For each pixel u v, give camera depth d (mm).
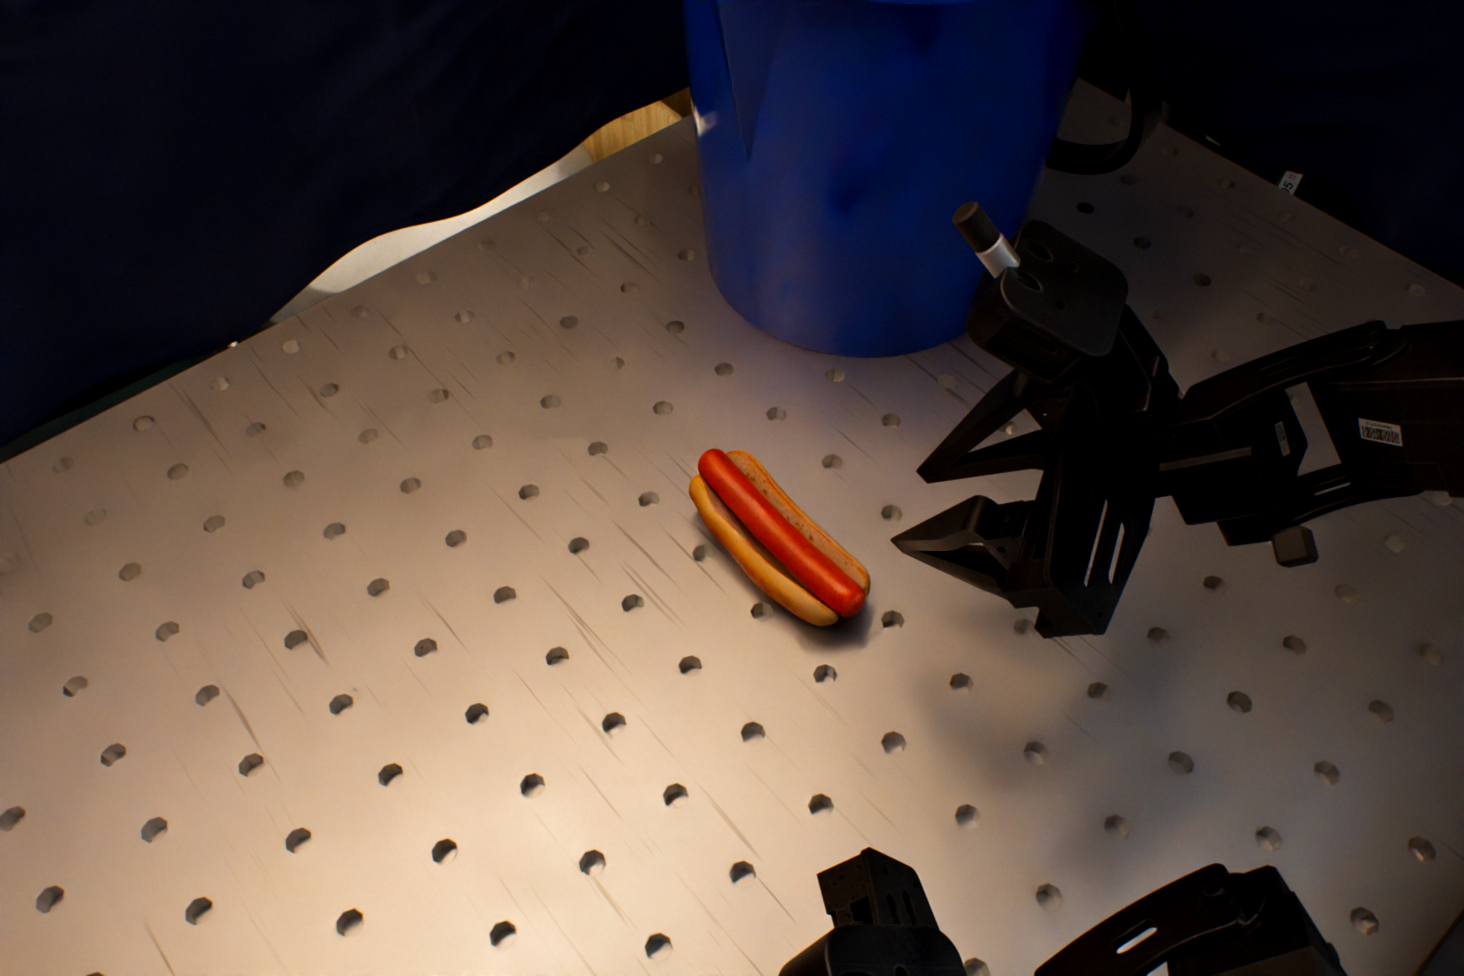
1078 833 529
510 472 661
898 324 690
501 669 583
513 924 505
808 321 697
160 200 634
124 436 680
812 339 710
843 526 637
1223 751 553
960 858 522
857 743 557
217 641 594
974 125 569
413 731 562
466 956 497
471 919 507
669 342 725
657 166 835
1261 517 395
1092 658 585
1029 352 391
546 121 809
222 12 614
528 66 768
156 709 570
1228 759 551
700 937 501
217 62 626
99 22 558
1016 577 424
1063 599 411
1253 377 389
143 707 571
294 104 681
